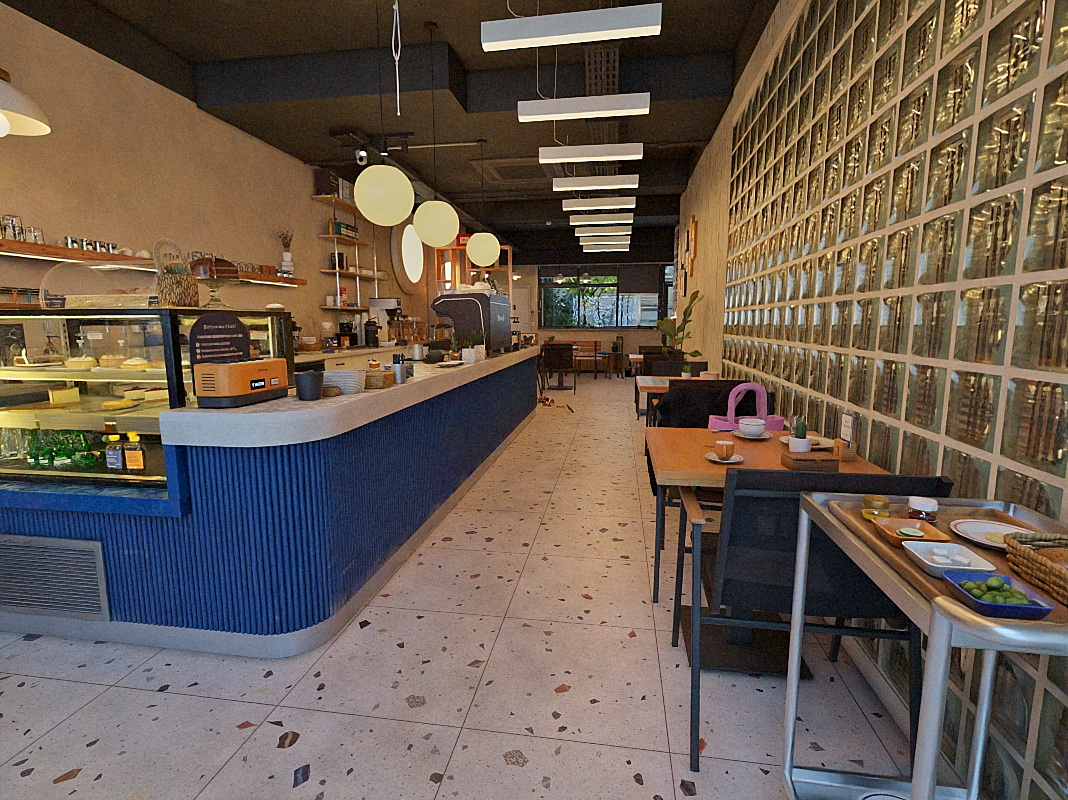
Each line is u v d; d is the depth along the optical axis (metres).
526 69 4.297
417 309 9.050
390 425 2.450
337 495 1.984
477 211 9.140
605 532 3.017
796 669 1.197
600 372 12.412
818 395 2.252
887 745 1.497
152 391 2.367
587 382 10.517
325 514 1.923
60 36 3.231
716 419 2.320
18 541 1.952
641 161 6.778
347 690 1.727
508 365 4.853
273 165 5.232
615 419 6.515
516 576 2.498
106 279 3.550
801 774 1.241
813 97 2.378
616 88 3.981
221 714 1.622
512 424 5.303
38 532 1.953
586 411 7.105
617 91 3.997
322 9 3.505
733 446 1.672
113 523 1.895
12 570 2.063
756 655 1.870
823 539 1.286
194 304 1.922
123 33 3.637
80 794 1.348
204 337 1.877
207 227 4.411
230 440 1.724
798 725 1.572
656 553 2.272
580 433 5.702
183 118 4.148
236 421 1.712
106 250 3.328
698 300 4.992
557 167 5.859
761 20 3.290
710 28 3.746
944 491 1.167
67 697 1.698
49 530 1.947
